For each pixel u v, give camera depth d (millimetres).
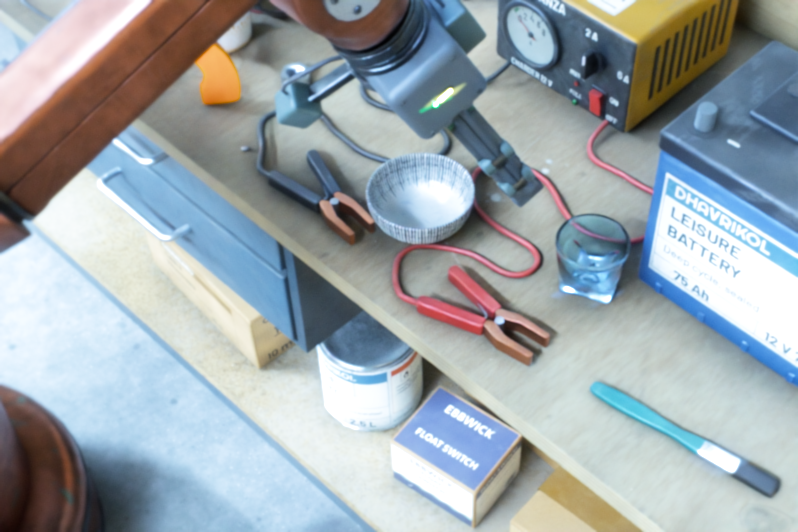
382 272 1166
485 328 1110
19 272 2313
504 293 1154
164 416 2113
